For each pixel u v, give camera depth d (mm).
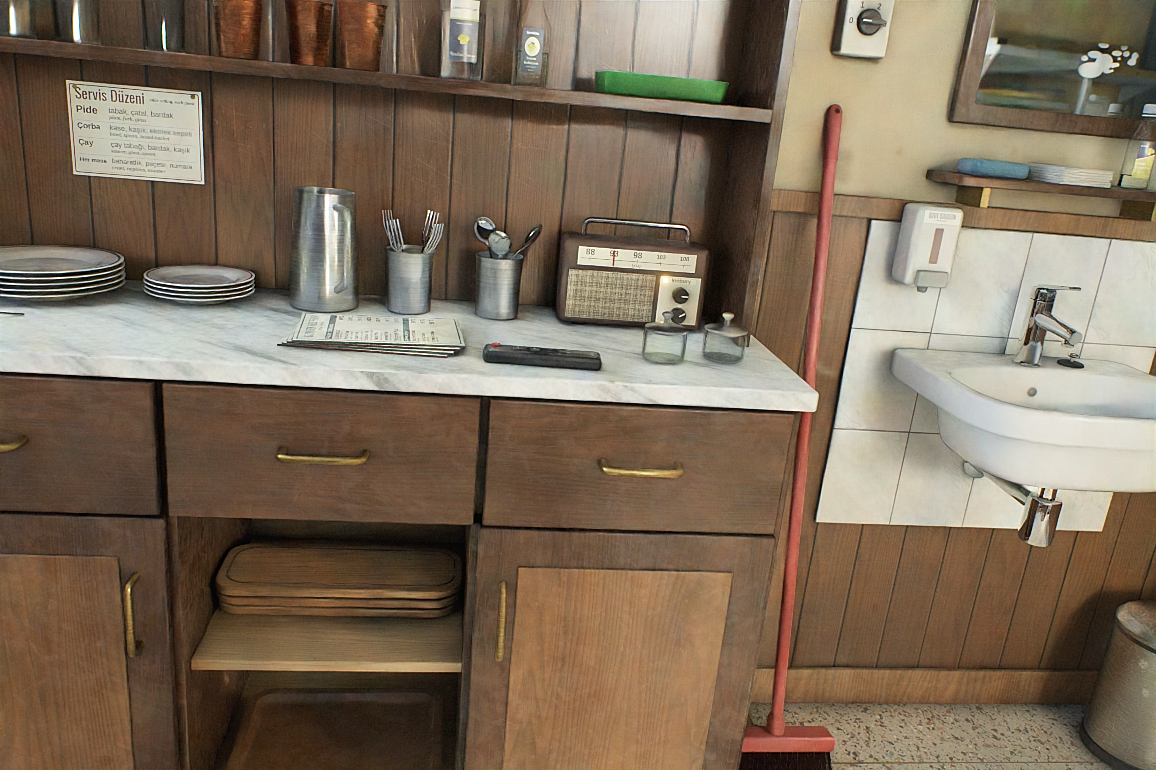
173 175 1508
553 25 1501
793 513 1684
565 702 1385
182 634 1307
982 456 1512
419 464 1240
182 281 1455
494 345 1285
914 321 1755
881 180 1670
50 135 1470
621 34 1517
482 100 1526
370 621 1491
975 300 1755
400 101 1512
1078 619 2038
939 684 2036
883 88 1617
